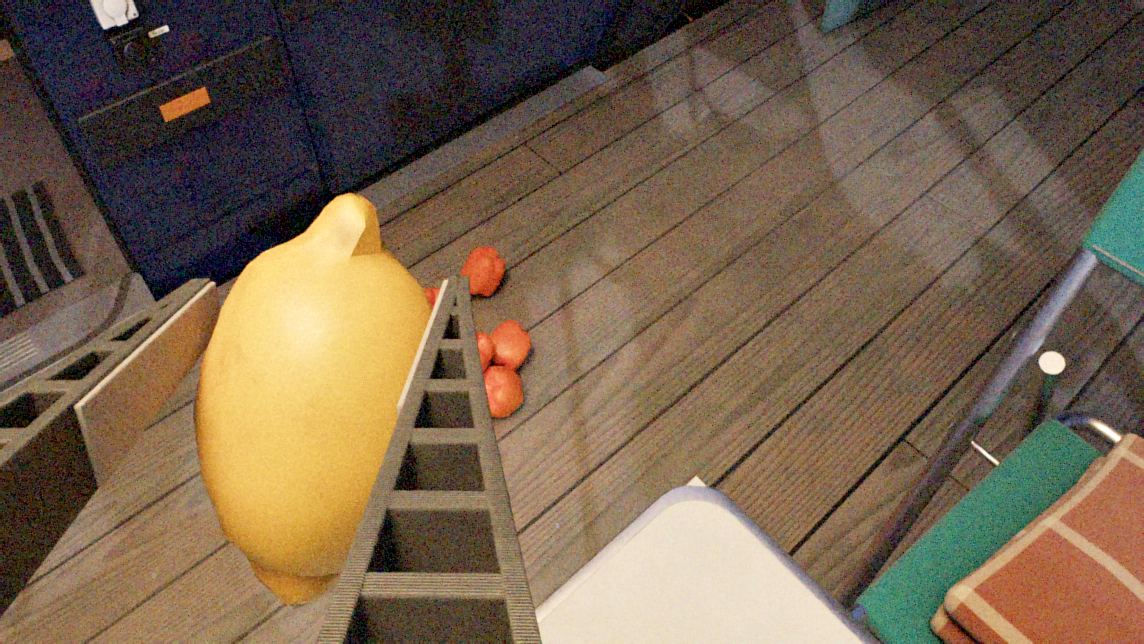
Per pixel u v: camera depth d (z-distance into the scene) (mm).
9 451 99
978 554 662
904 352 1395
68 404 109
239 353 132
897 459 1255
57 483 106
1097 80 1898
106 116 1340
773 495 1228
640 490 1249
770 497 1226
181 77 1390
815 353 1407
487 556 89
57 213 1816
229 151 1537
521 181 1784
